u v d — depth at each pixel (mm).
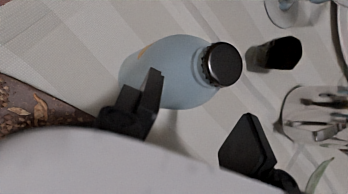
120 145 53
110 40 266
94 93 260
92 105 259
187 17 312
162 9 295
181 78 180
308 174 447
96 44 259
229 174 64
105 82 265
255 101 376
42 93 212
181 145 314
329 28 464
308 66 437
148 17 287
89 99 258
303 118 364
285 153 414
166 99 200
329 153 477
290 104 385
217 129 341
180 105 203
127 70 240
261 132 128
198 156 327
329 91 353
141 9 282
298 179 433
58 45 241
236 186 62
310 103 360
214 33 334
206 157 334
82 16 251
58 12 240
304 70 432
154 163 54
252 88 372
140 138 81
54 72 241
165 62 185
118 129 79
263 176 113
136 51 260
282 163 411
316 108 350
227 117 349
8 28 223
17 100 204
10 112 202
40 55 235
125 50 275
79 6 249
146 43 287
